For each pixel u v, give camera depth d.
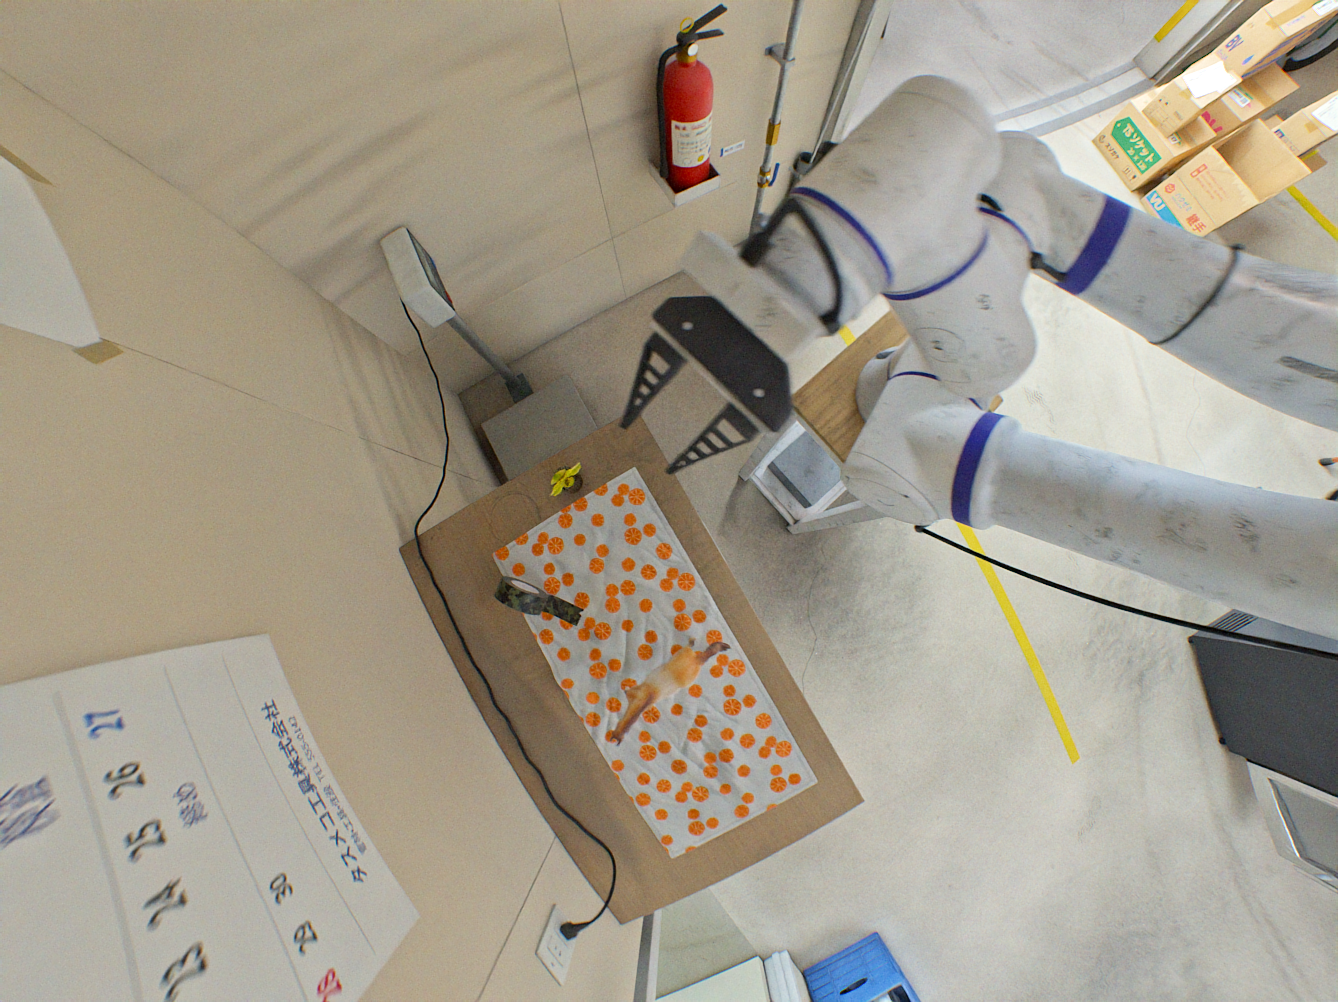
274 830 0.339
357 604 0.668
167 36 0.496
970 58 2.089
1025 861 1.593
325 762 0.444
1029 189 0.337
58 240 0.416
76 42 0.480
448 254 1.164
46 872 0.233
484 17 0.655
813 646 1.718
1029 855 1.596
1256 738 1.496
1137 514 0.413
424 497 1.101
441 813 0.576
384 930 0.373
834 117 1.332
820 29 1.006
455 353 1.585
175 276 0.539
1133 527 0.417
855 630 1.725
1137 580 1.739
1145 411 1.833
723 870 0.793
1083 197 0.326
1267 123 1.797
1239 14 2.022
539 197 1.159
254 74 0.554
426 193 0.949
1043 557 1.754
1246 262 0.293
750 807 0.808
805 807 0.809
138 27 0.484
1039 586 1.740
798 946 1.562
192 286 0.565
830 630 1.725
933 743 1.669
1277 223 1.974
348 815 0.428
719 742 0.824
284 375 0.739
